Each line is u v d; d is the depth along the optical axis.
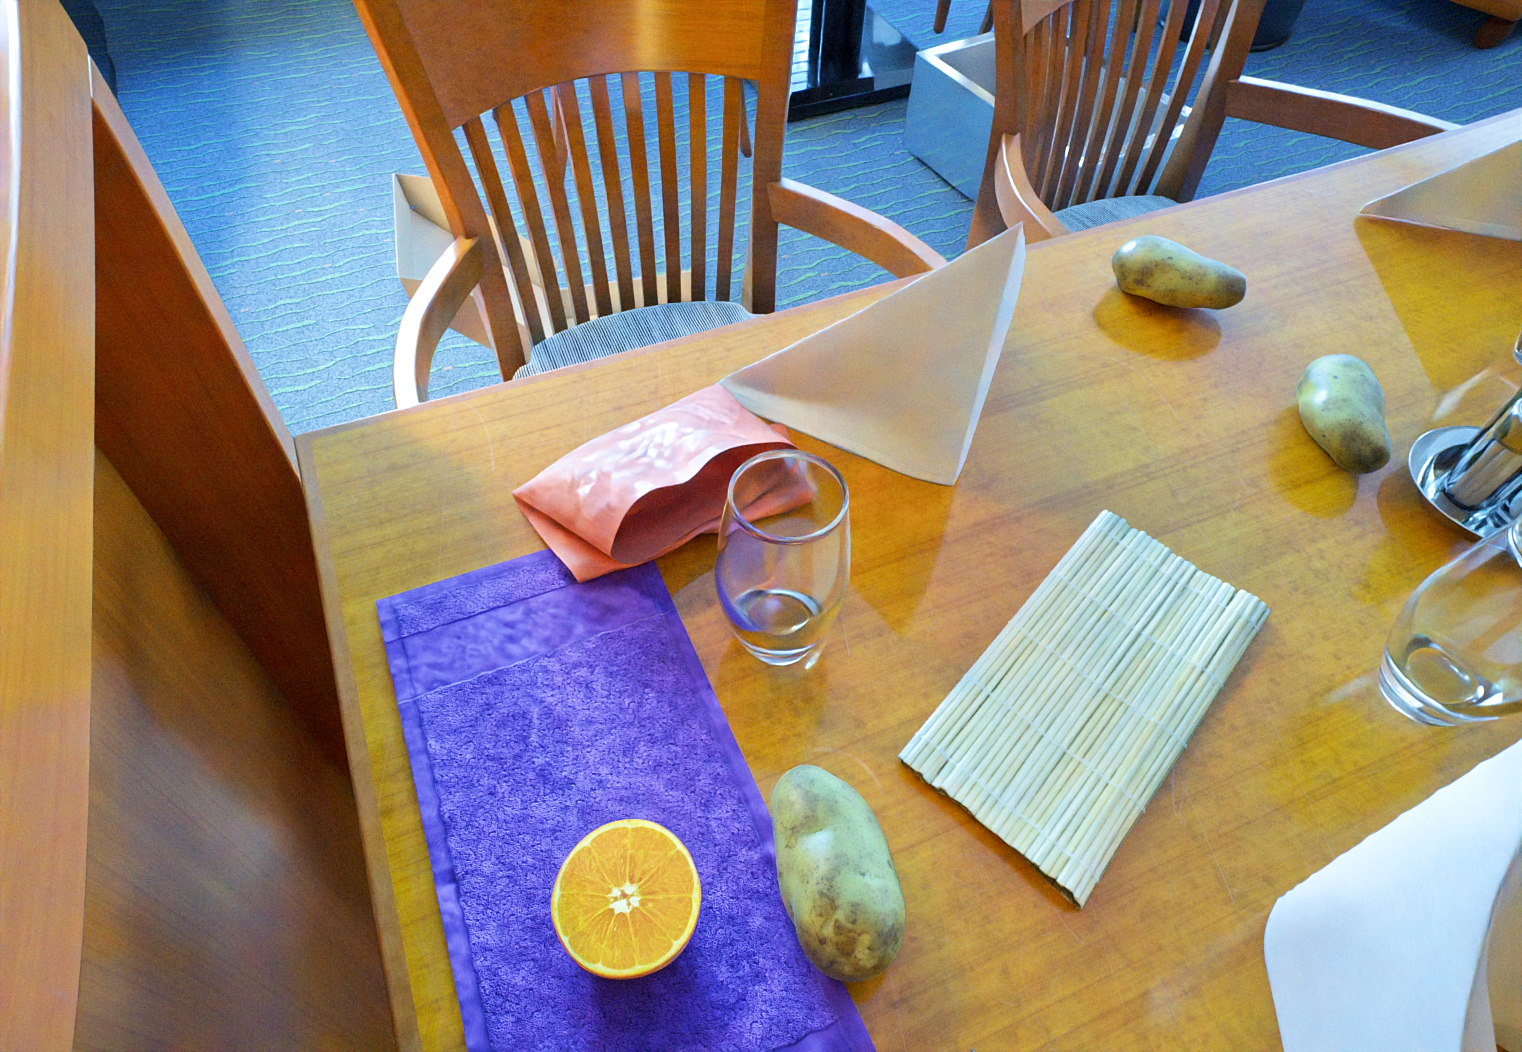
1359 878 0.404
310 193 2.222
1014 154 1.139
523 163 1.046
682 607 0.593
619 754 0.525
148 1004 0.516
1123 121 1.320
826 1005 0.447
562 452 0.677
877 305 0.576
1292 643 0.583
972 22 2.843
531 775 0.517
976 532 0.635
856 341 0.604
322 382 1.816
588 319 1.221
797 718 0.545
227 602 0.855
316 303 1.966
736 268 2.065
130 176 0.570
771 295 1.212
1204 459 0.680
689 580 0.606
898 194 2.254
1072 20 1.204
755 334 0.763
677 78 2.602
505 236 1.074
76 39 0.547
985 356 0.570
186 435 0.713
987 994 0.455
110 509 0.676
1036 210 1.047
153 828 0.584
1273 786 0.524
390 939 0.468
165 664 0.687
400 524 0.633
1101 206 1.358
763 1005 0.447
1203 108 1.301
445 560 0.614
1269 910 0.482
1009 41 1.100
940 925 0.475
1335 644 0.583
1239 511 0.649
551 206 1.099
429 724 0.536
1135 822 0.505
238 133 2.388
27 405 0.318
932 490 0.658
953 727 0.532
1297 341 0.764
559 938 0.436
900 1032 0.444
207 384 0.690
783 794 0.479
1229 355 0.752
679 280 1.222
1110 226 0.863
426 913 0.475
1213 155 2.379
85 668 0.298
